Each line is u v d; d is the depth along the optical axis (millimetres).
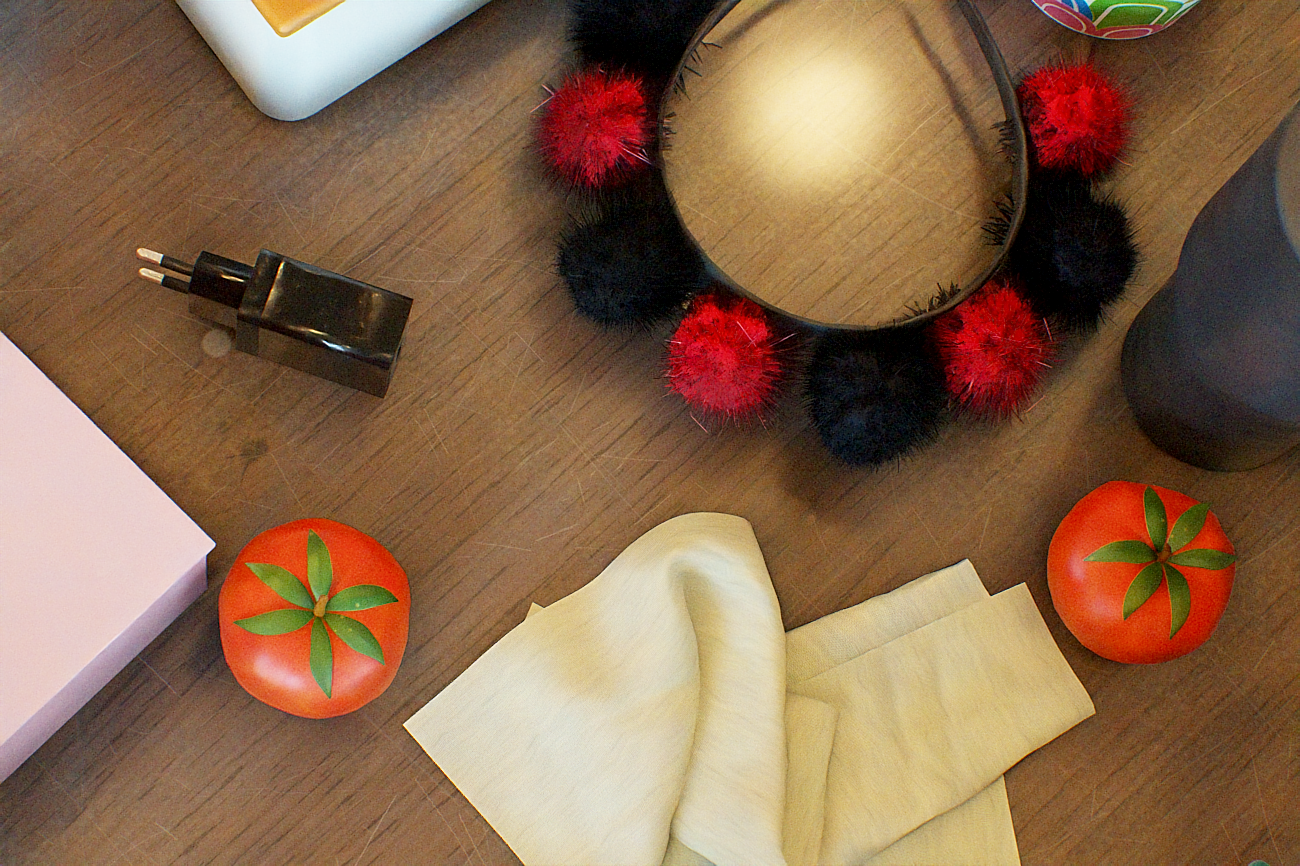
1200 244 830
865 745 880
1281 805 898
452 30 931
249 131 912
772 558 897
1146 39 967
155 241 897
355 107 919
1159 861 887
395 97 922
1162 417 906
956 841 879
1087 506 881
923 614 892
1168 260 945
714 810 857
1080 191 902
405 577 847
